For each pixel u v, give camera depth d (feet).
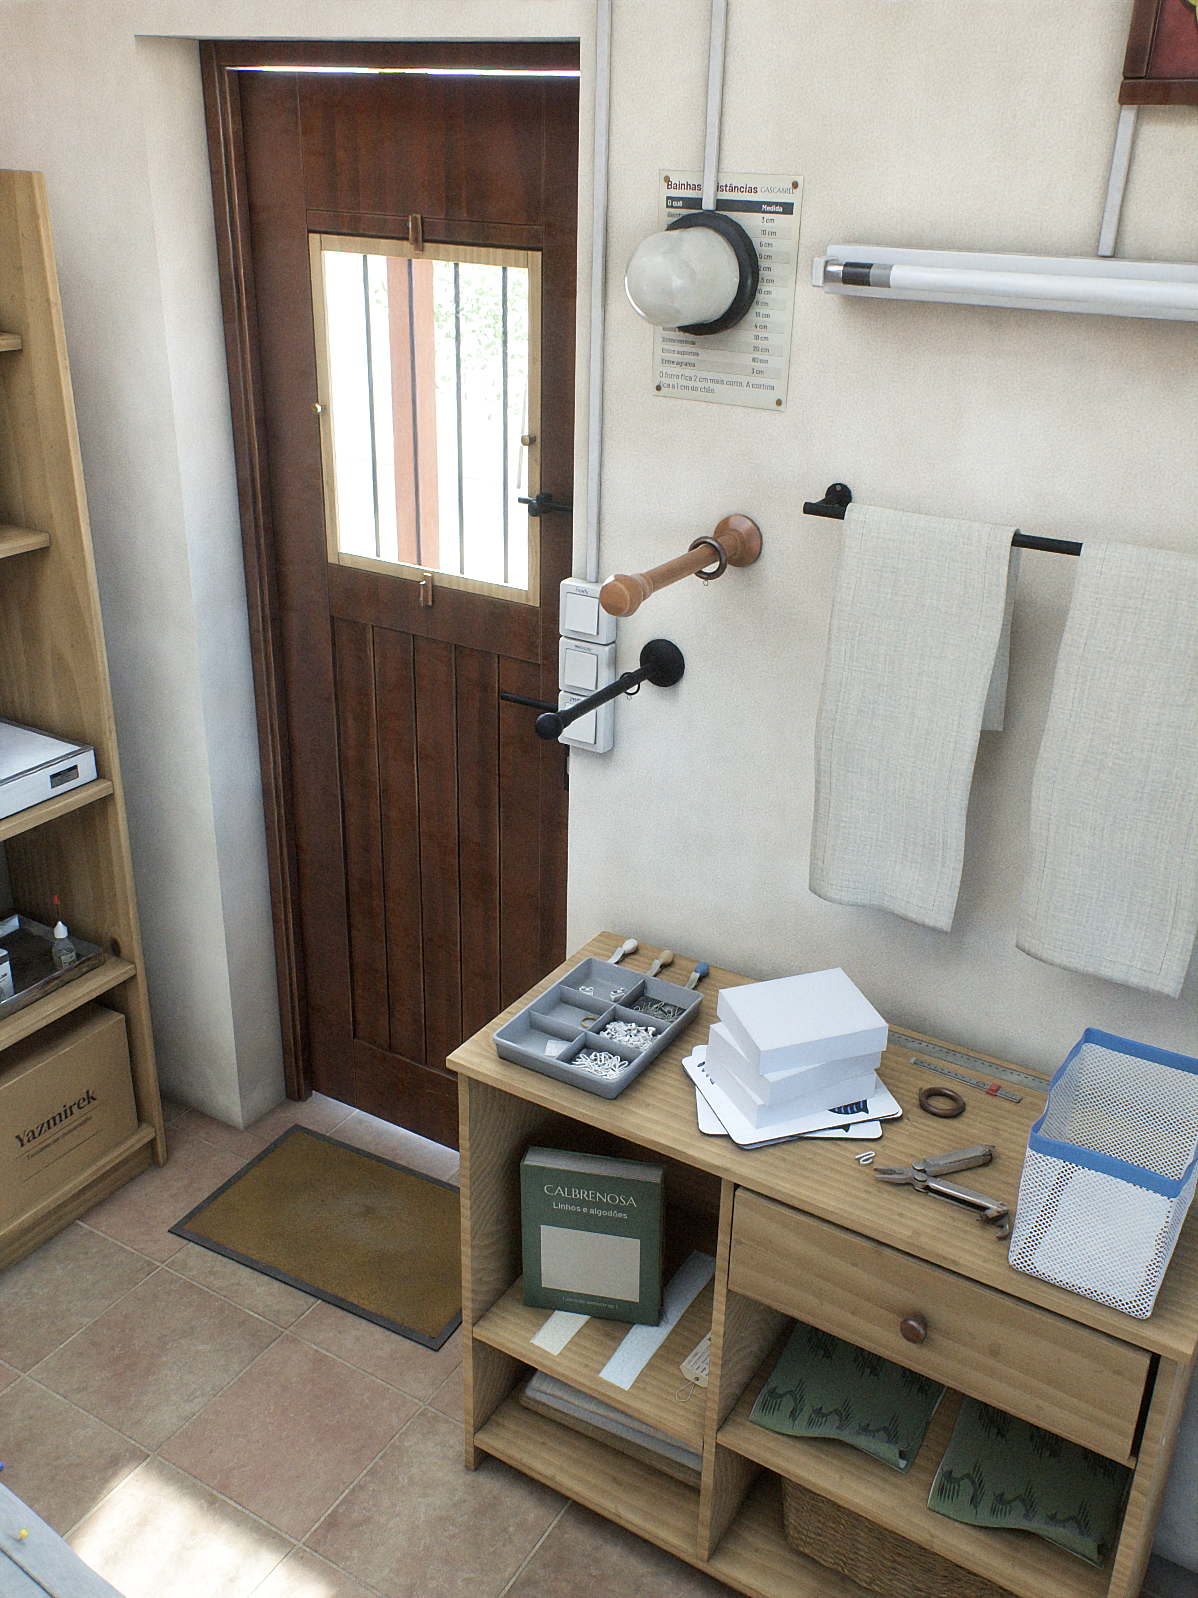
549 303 7.377
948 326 5.848
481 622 8.309
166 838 9.565
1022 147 5.490
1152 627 5.490
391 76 7.408
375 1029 10.042
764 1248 6.023
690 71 6.038
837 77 5.747
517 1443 7.572
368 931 9.736
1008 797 6.404
